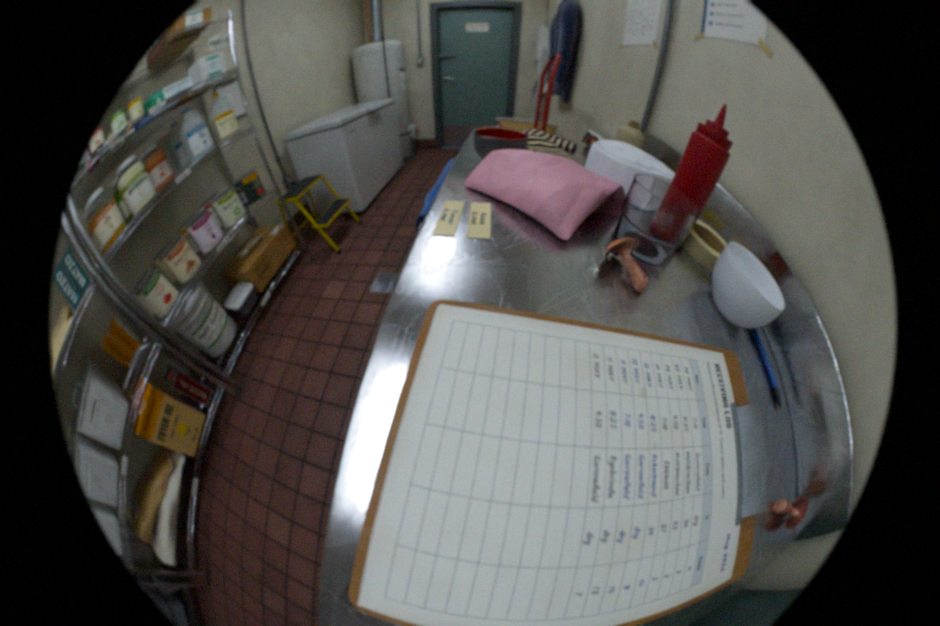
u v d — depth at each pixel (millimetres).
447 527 105
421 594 80
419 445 131
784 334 147
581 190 234
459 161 375
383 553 94
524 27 1400
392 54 1482
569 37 694
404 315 189
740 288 152
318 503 746
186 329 680
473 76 2082
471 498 115
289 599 426
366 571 85
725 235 257
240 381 1019
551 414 142
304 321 1260
